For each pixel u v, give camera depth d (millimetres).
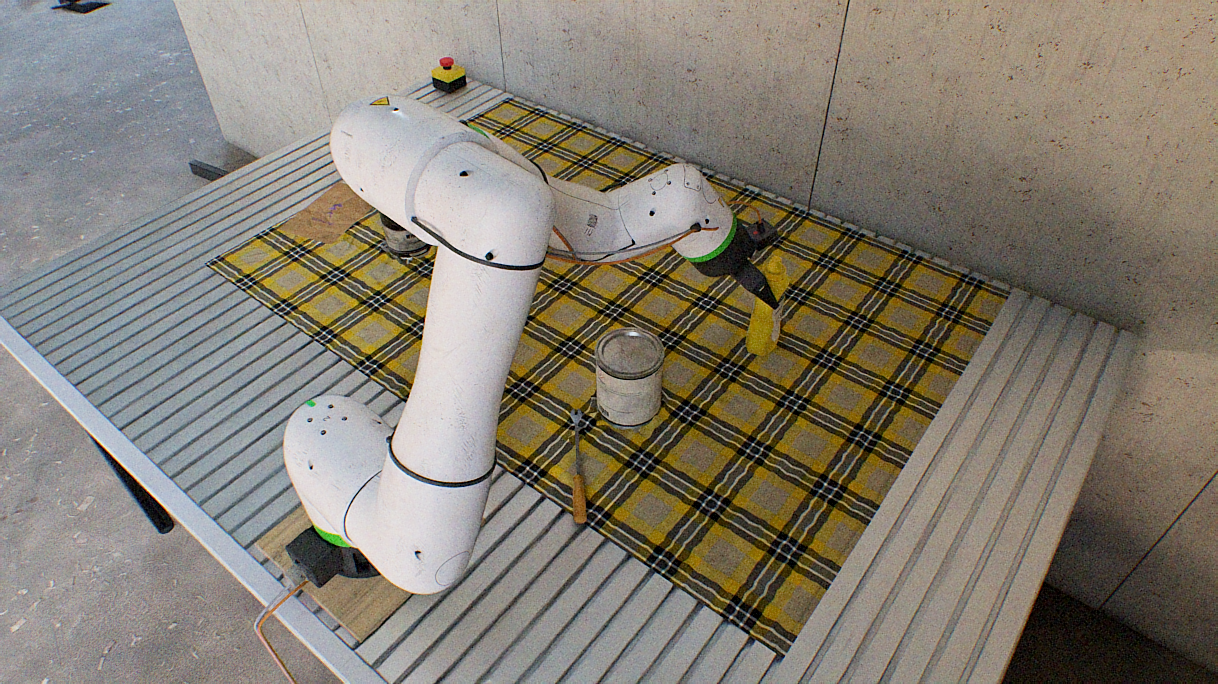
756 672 1012
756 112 1786
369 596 1079
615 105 2043
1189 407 1530
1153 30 1229
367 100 817
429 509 842
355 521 911
